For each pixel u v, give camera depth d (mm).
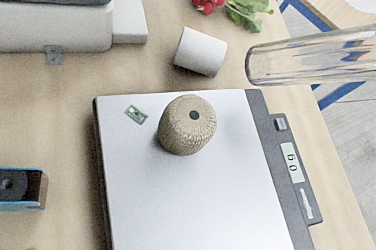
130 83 494
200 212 392
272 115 515
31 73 451
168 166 405
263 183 437
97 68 488
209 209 398
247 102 489
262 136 480
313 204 468
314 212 463
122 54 513
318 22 789
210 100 469
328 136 576
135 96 433
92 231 390
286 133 508
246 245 393
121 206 366
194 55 488
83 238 383
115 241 349
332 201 519
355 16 804
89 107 457
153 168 397
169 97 449
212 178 417
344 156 1742
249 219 409
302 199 466
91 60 490
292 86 601
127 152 396
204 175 415
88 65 485
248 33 625
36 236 369
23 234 366
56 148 418
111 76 489
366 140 1846
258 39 627
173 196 390
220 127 454
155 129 421
